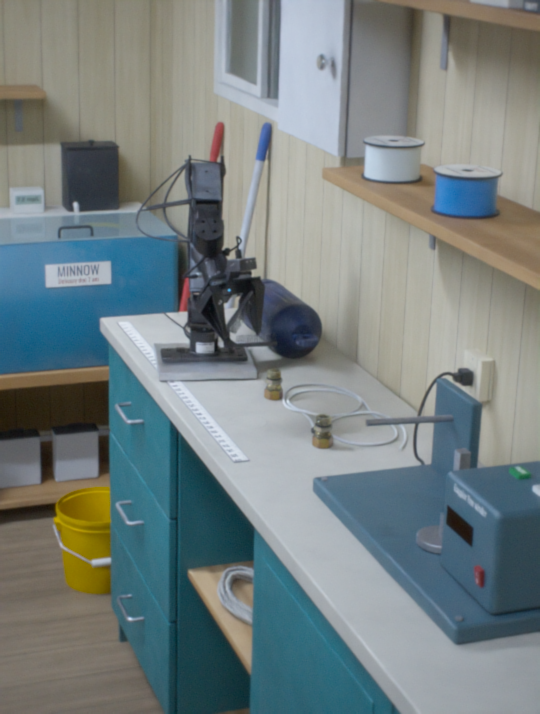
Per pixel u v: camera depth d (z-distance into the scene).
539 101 2.349
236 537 3.100
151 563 3.229
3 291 4.156
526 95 2.388
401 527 2.272
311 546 2.265
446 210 2.319
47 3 4.445
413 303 2.884
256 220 3.785
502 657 1.948
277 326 3.126
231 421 2.793
